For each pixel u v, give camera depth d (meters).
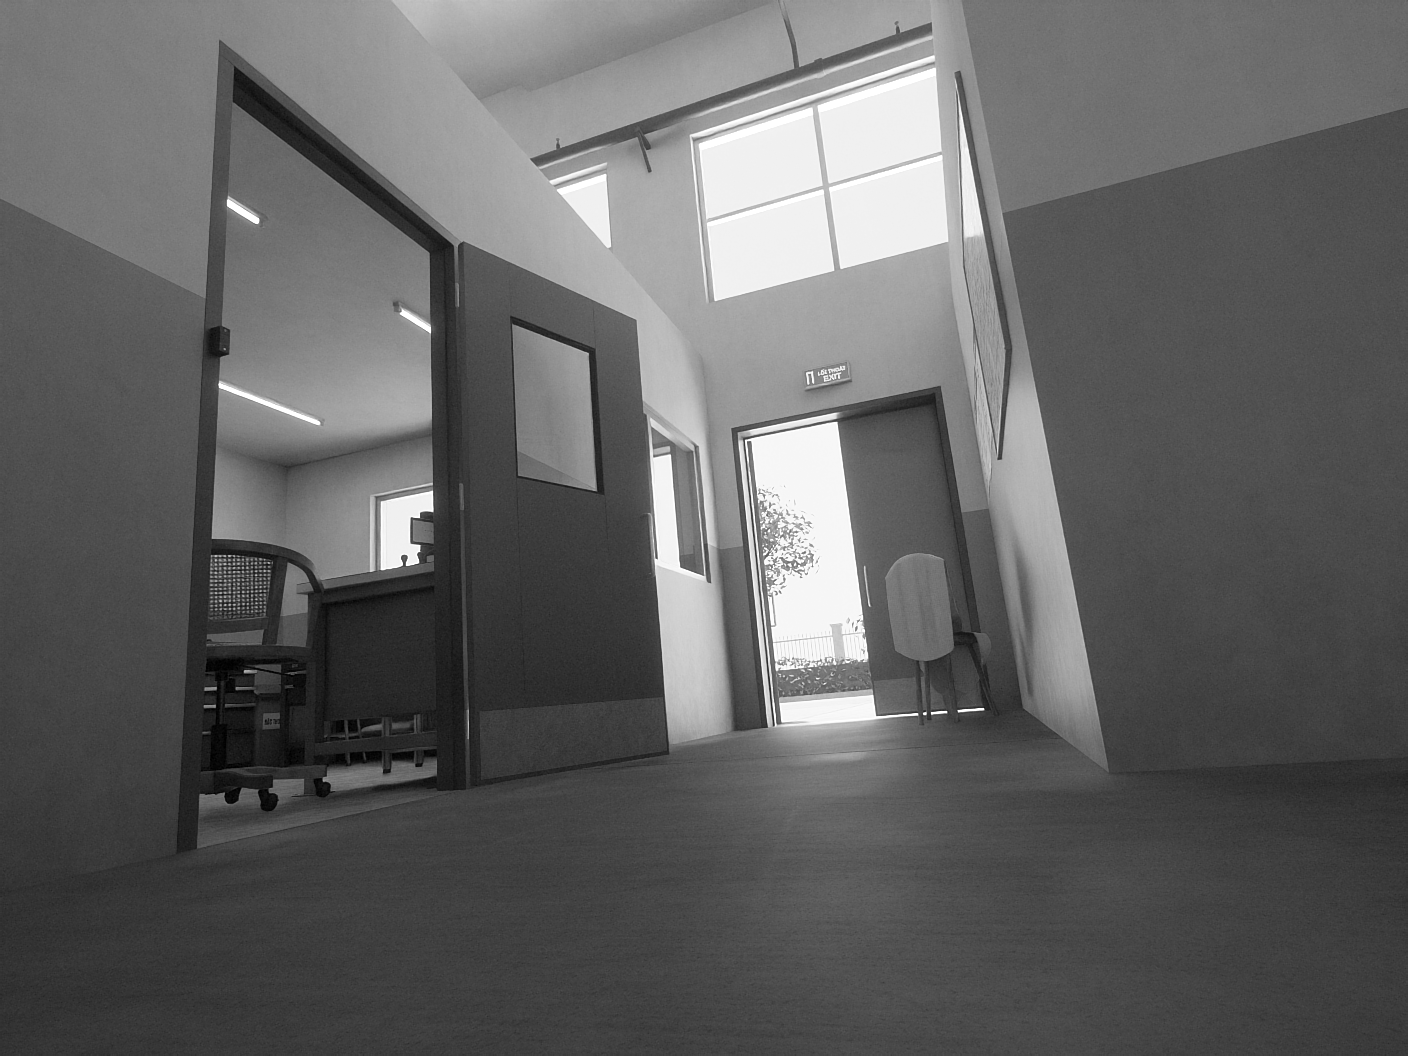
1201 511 1.703
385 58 2.912
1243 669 1.627
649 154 6.874
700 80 6.833
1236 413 1.713
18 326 1.593
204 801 3.285
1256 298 1.740
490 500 2.970
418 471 7.101
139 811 1.671
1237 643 1.638
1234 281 1.761
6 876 1.433
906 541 5.738
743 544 5.958
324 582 3.214
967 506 5.465
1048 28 2.007
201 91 2.107
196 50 2.112
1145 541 1.728
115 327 1.784
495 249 3.465
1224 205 1.795
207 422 1.970
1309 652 1.595
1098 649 1.722
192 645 1.842
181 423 1.902
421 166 3.025
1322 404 1.663
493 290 3.197
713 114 6.727
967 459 5.521
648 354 5.146
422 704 3.054
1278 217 1.754
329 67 2.610
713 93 6.765
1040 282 1.902
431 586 3.088
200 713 1.835
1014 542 3.420
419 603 3.142
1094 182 1.901
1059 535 1.862
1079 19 1.984
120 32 1.908
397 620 3.163
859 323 5.961
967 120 2.405
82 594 1.630
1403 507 1.585
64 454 1.639
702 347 6.368
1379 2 1.763
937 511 5.702
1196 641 1.663
